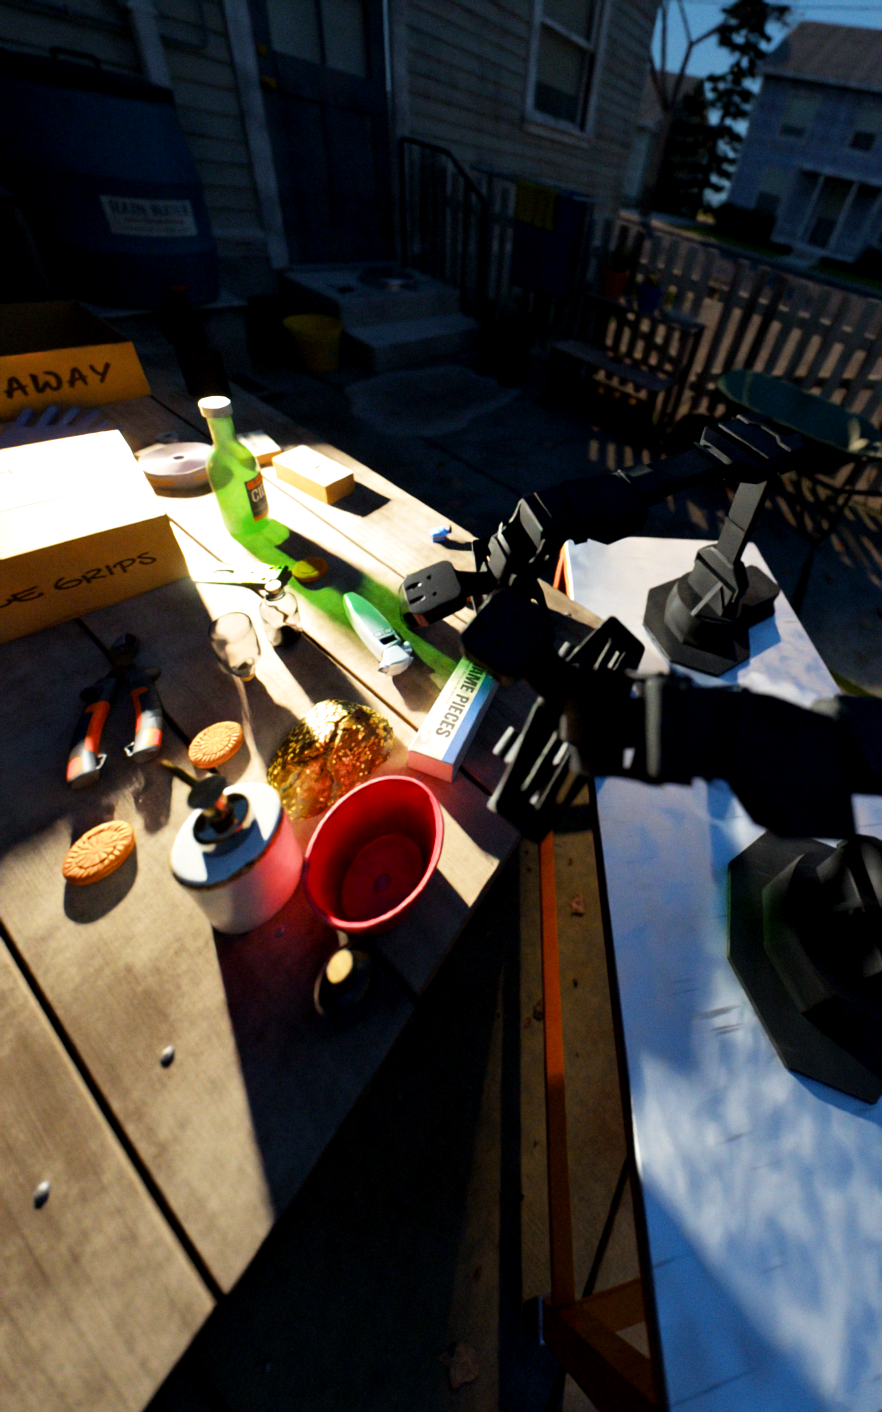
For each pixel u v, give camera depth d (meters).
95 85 1.729
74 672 0.547
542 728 0.322
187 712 0.538
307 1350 0.643
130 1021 0.364
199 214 2.160
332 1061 0.369
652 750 0.244
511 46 3.791
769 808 0.237
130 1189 0.310
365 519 0.839
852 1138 0.434
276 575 0.698
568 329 3.073
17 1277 0.278
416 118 3.400
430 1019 0.904
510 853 0.511
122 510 0.601
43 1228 0.293
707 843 0.597
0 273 2.070
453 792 0.529
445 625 0.699
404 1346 0.660
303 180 3.006
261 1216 0.313
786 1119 0.434
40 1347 0.262
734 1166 0.407
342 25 2.869
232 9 2.368
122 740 0.505
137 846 0.442
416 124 3.415
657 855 0.575
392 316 3.228
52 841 0.433
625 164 5.828
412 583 0.435
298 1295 0.673
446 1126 0.814
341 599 0.697
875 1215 0.402
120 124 1.816
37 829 0.437
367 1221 0.730
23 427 0.801
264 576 0.693
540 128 4.385
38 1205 0.298
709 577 0.812
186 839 0.364
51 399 0.879
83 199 1.851
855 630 2.010
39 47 1.968
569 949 1.022
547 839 1.003
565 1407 0.648
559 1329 0.572
